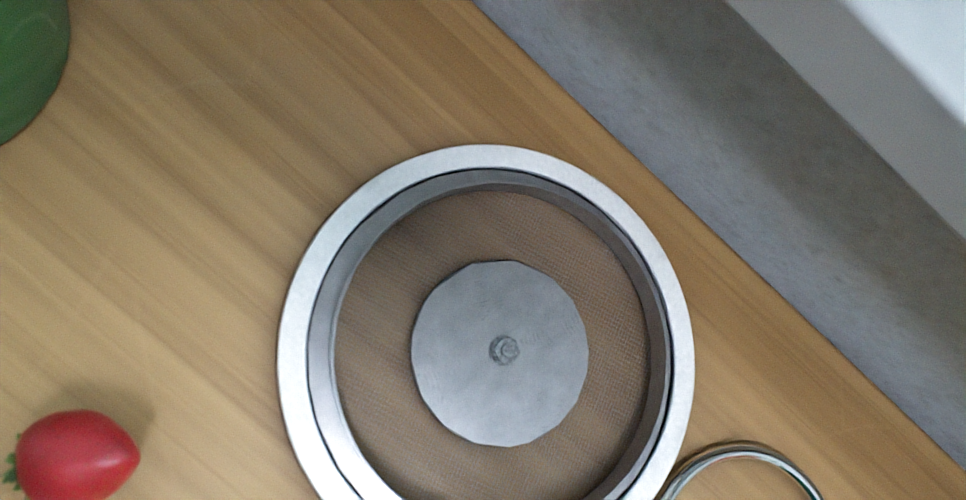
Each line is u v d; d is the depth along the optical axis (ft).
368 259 0.620
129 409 0.557
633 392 0.683
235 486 0.569
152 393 0.564
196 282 0.587
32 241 0.558
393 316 0.629
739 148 0.686
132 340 0.566
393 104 0.664
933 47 0.387
